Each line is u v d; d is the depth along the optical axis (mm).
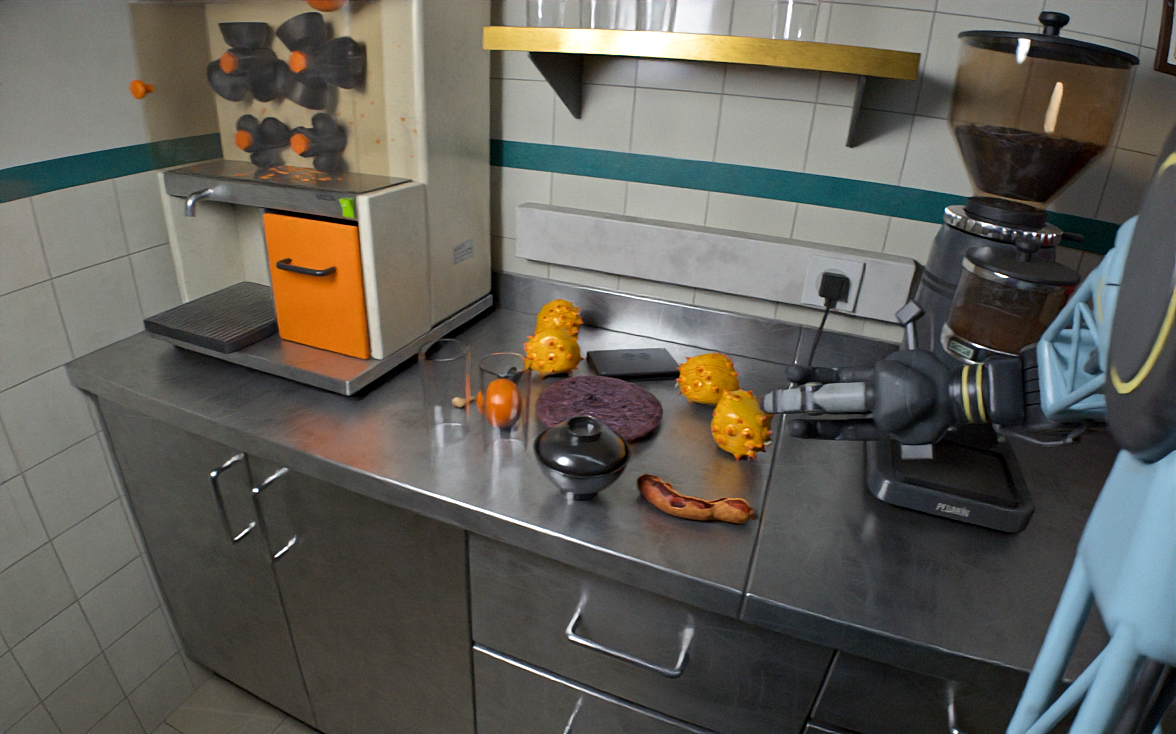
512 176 1214
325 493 891
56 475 1025
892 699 658
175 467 1035
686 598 671
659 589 680
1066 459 891
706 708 772
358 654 1043
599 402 950
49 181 914
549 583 787
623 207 1154
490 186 1240
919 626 602
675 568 667
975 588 650
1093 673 175
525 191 1216
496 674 911
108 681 1185
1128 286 191
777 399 698
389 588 925
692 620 720
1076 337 395
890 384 609
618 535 710
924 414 603
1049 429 528
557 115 1131
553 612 806
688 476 819
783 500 782
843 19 901
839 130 967
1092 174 848
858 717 686
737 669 725
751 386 1059
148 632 1269
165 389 950
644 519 737
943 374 605
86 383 995
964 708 626
